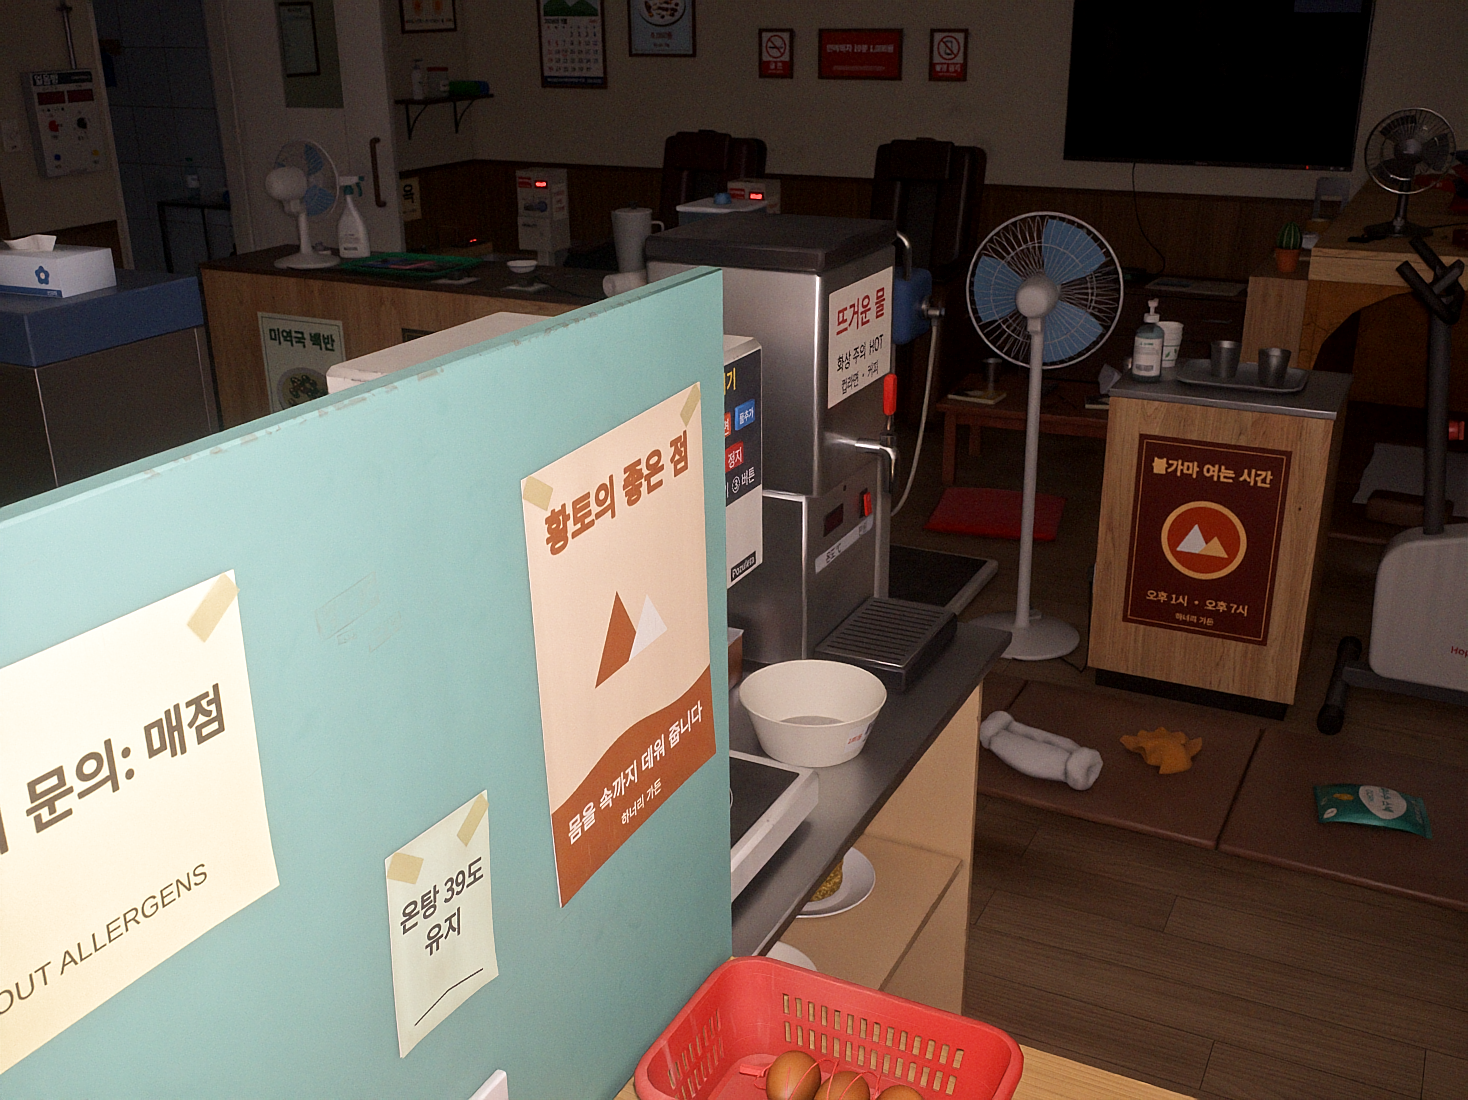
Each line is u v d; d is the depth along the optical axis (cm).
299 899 80.1
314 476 75.9
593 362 98.5
